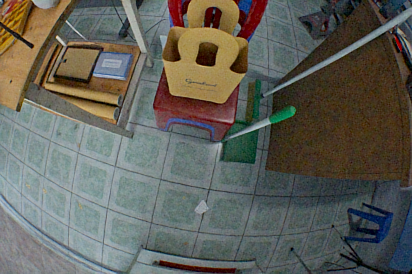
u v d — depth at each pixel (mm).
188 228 883
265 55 1188
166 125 840
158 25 1250
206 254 829
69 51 957
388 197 622
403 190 451
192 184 958
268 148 1008
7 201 825
